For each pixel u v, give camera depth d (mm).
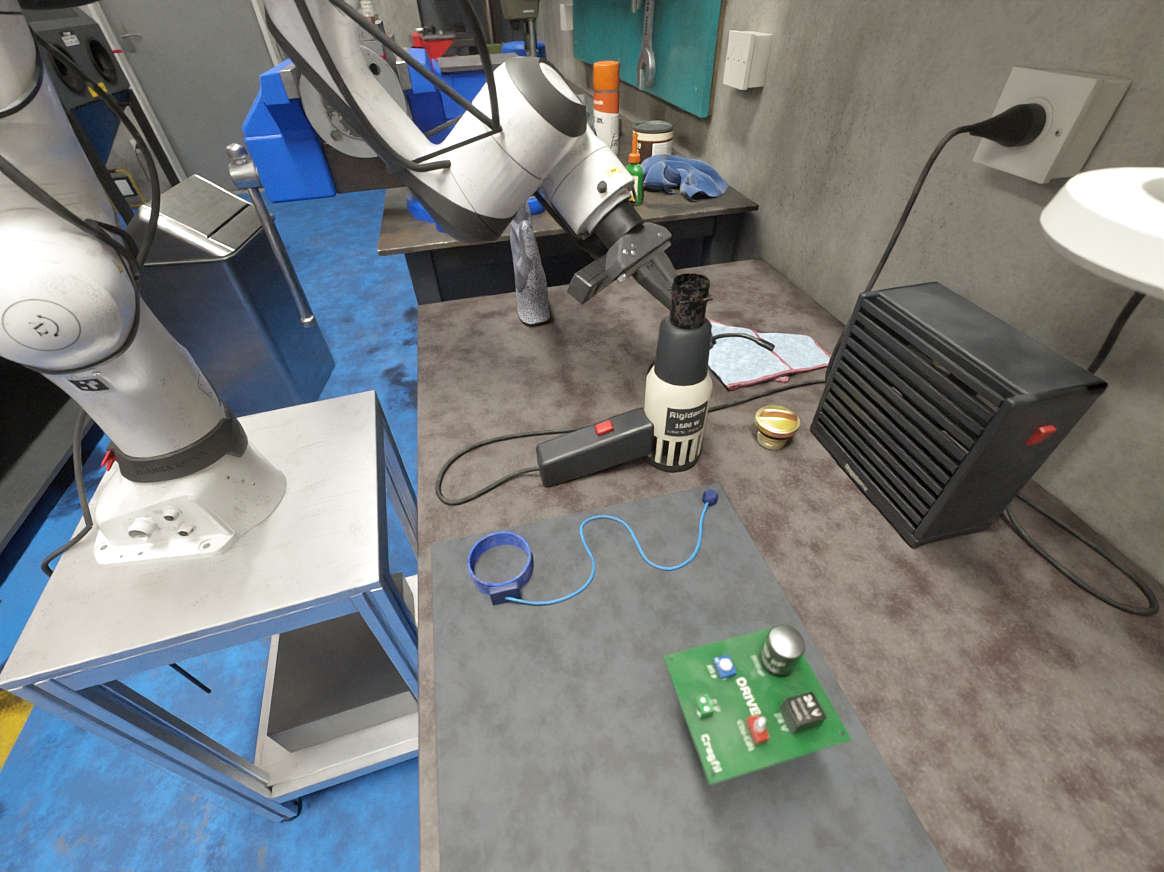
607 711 408
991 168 572
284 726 874
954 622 457
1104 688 411
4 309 370
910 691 414
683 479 595
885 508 539
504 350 811
